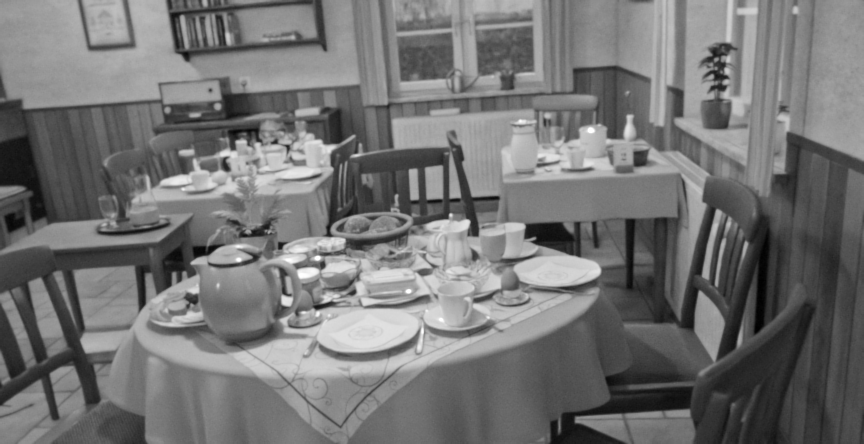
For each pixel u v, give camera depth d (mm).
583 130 3070
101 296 4149
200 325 1606
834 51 1760
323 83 5255
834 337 1816
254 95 5328
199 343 1514
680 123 3148
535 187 2772
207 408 1405
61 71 5434
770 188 1997
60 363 1848
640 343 1959
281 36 5001
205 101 5096
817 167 1870
